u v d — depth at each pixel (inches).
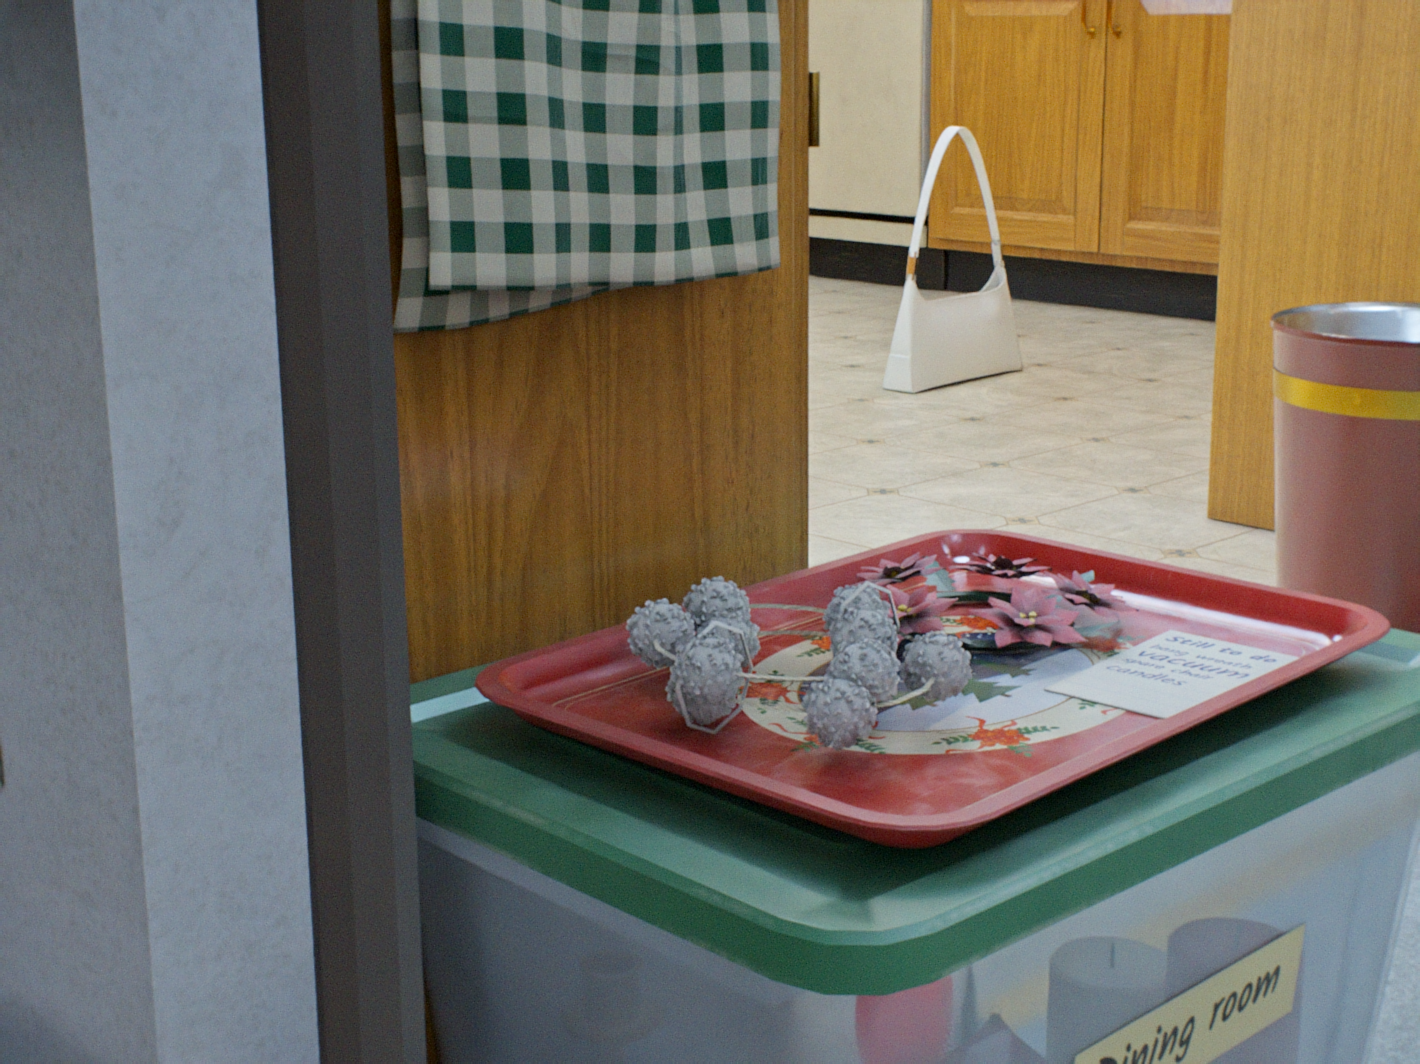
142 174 31.46
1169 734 37.08
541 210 40.76
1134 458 117.63
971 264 181.47
